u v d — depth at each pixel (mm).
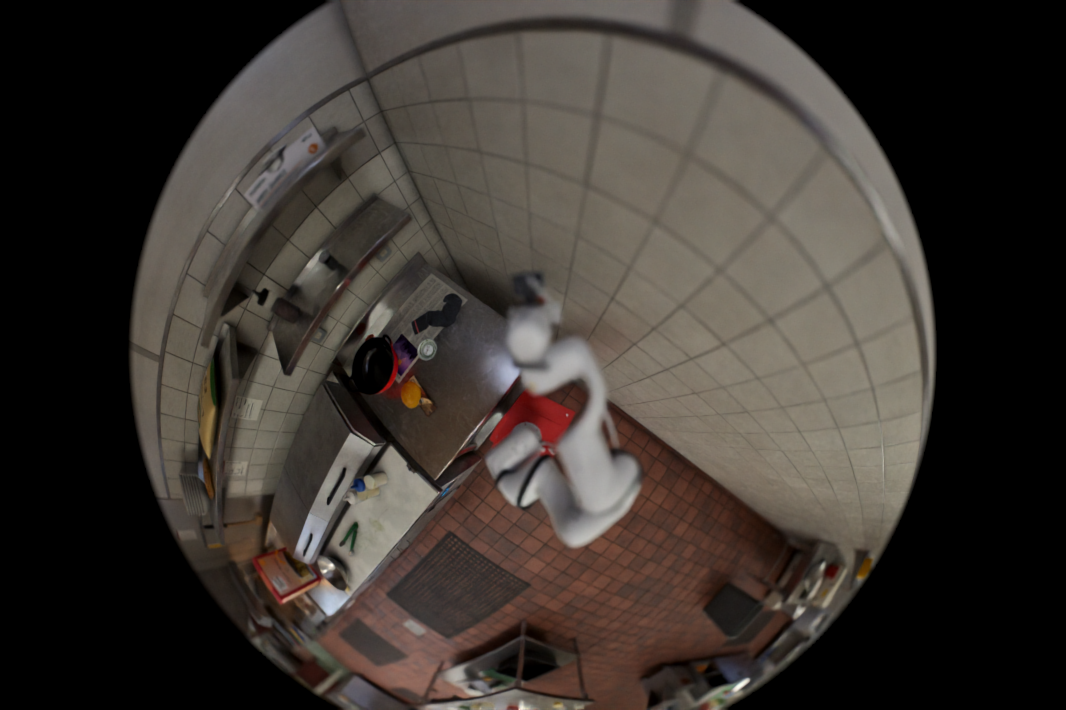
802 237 139
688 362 605
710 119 126
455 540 1434
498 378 894
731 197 199
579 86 186
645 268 457
